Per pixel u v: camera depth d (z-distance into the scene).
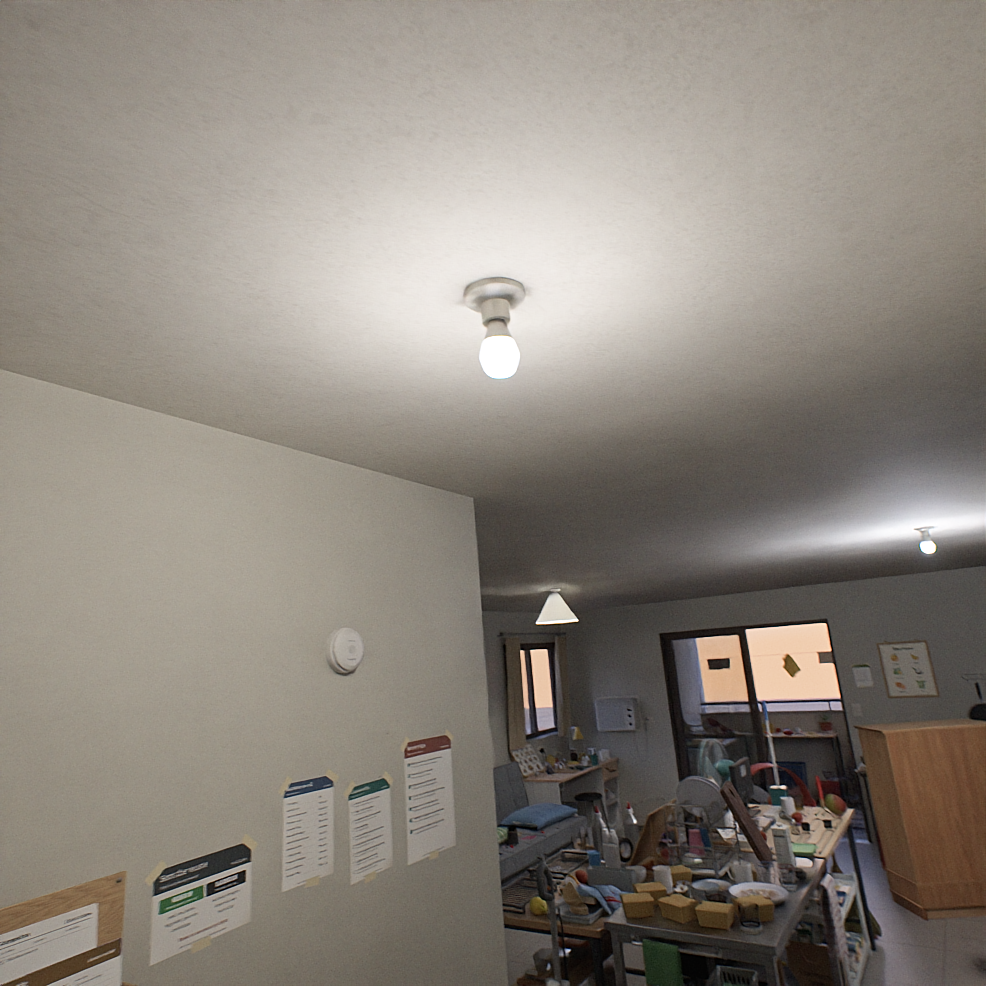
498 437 1.793
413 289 1.068
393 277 1.032
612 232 0.966
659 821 3.918
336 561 1.809
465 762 2.102
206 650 1.451
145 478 1.411
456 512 2.313
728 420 1.804
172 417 1.489
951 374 1.609
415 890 1.827
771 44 0.690
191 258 0.952
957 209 0.984
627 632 8.349
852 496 2.901
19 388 1.247
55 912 1.141
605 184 0.867
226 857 1.405
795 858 3.683
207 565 1.491
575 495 2.499
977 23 0.690
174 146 0.757
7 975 1.067
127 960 1.222
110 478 1.351
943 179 0.917
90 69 0.660
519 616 8.043
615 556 4.120
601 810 7.739
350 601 1.824
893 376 1.592
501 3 0.624
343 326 1.164
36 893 1.129
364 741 1.773
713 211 0.939
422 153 0.792
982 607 6.546
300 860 1.548
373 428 1.656
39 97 0.687
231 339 1.180
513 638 7.598
